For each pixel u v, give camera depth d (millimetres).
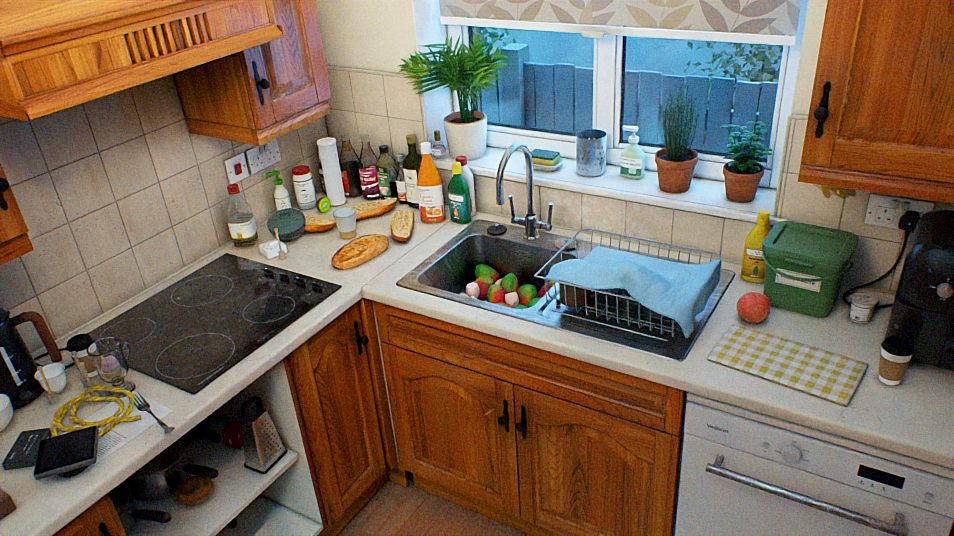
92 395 1926
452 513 2711
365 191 2862
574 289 2039
